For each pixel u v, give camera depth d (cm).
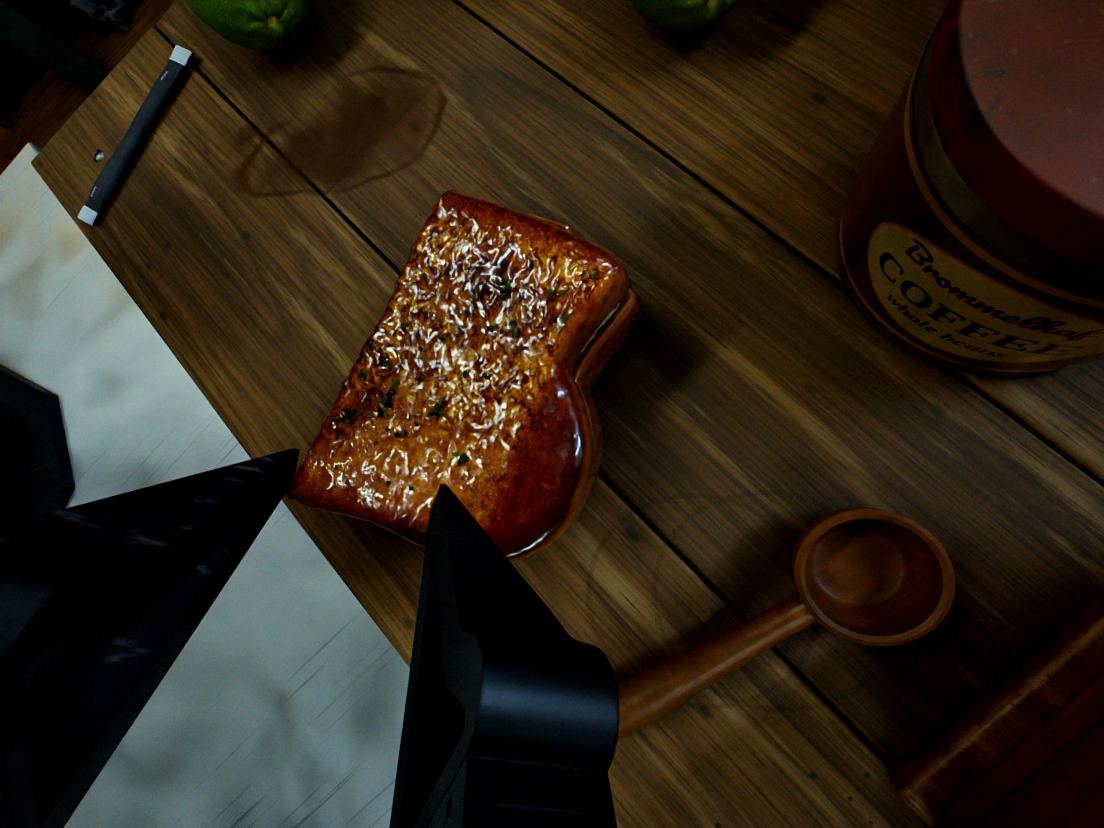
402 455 16.9
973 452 17.1
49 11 124.6
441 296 17.0
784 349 19.0
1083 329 12.2
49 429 41.5
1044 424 16.8
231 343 25.1
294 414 23.7
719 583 18.5
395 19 25.2
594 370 19.0
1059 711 14.7
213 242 26.2
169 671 36.9
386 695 32.8
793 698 17.5
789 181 19.7
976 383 17.4
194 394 39.5
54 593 5.8
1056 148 9.2
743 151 20.3
